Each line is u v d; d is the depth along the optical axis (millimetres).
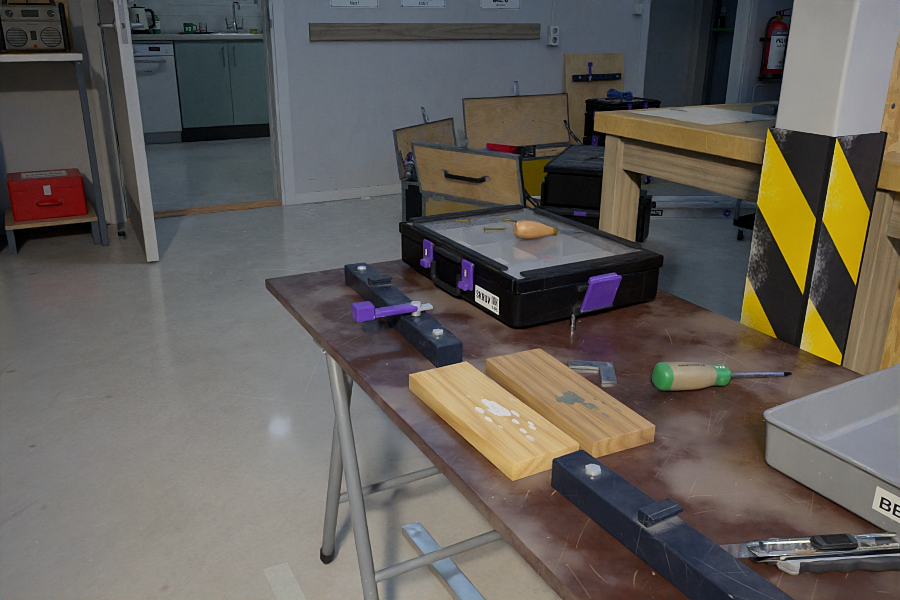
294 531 1718
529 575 1588
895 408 944
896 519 707
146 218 3470
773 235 1146
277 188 4656
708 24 7280
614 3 5320
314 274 1436
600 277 1187
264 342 2707
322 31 4426
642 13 5444
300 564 1615
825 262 1106
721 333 1181
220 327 2834
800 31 1062
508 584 1563
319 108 4575
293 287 1366
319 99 4558
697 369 985
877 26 1017
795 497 778
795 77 1080
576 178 3152
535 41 5120
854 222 1110
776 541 684
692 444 873
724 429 906
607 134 1631
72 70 3919
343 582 1565
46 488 1867
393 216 4414
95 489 1865
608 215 1669
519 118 4895
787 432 795
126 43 3222
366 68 4635
